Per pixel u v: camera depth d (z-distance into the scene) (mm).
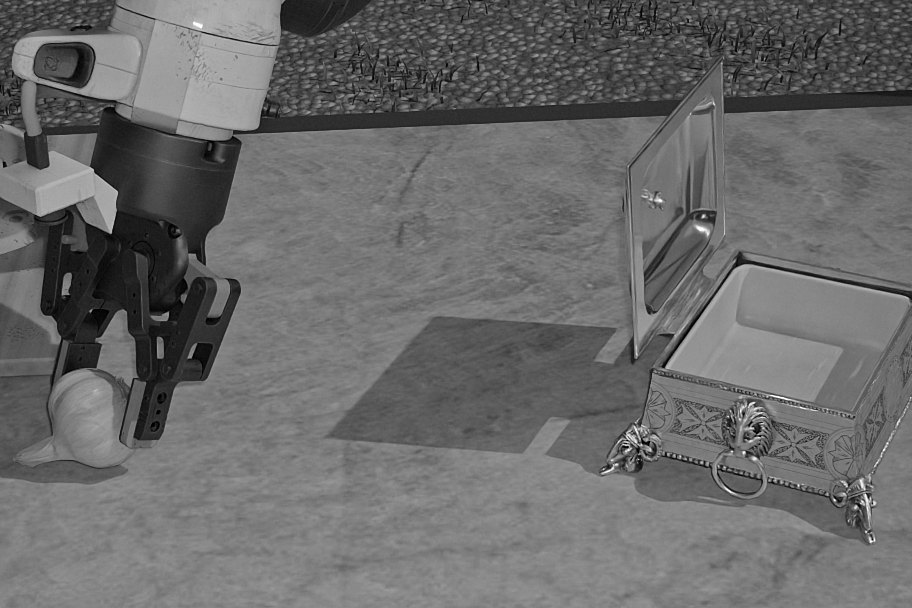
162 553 1044
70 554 1046
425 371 1173
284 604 1006
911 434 1100
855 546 1023
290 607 1003
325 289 1255
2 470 1111
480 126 1429
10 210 1312
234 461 1108
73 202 1020
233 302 1054
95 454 1084
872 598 989
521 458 1098
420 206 1337
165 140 1039
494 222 1315
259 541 1048
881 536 1028
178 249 1055
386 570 1024
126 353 1204
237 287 1052
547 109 1453
